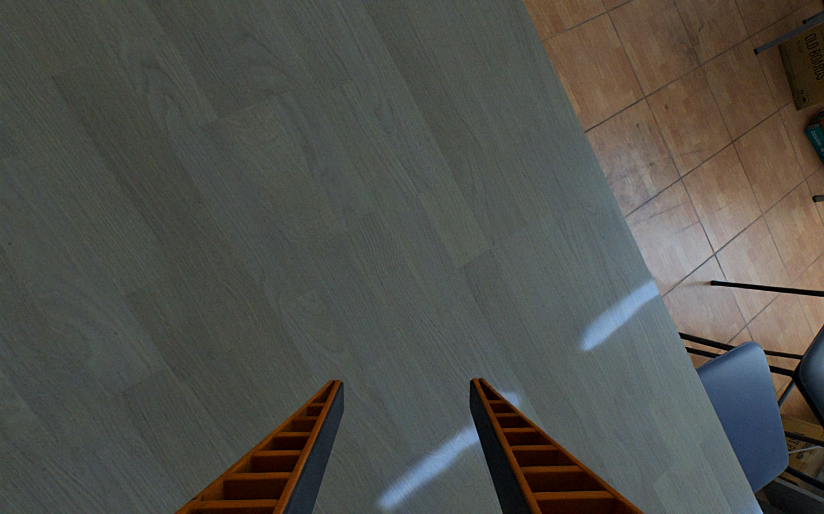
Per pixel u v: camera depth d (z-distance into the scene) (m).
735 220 1.676
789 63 1.788
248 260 0.330
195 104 0.321
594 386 0.441
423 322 0.378
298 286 0.343
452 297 0.389
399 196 0.375
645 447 0.462
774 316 1.737
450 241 0.390
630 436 0.455
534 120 0.426
